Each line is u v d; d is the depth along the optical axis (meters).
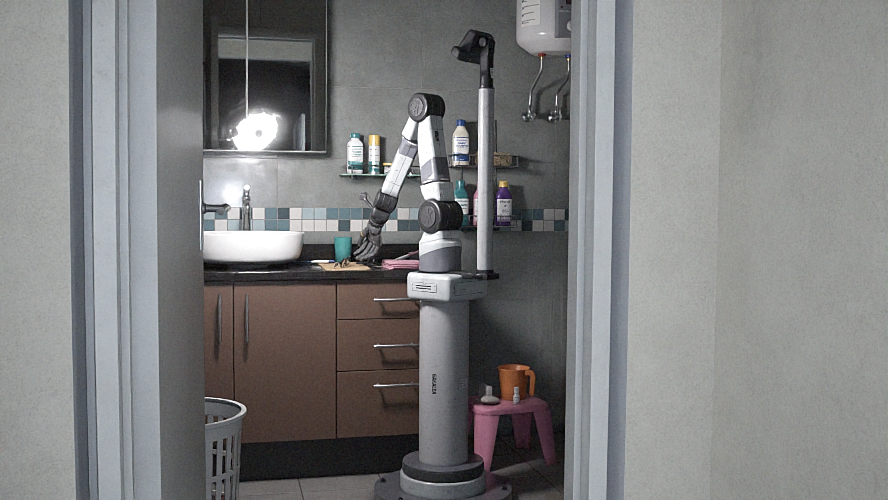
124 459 1.253
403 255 3.815
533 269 3.974
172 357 1.475
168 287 1.431
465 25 3.841
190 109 1.734
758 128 1.298
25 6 1.158
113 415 1.213
